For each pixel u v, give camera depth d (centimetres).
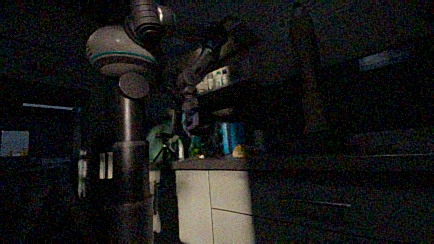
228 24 124.2
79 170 283.8
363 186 44.8
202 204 77.7
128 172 56.2
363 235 44.3
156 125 209.3
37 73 246.4
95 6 314.5
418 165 36.7
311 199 48.4
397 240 40.6
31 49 245.4
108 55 56.1
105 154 152.6
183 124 54.7
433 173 37.8
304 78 74.5
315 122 68.0
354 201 45.7
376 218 43.1
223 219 70.3
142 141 60.0
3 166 501.1
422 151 40.5
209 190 76.1
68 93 437.9
